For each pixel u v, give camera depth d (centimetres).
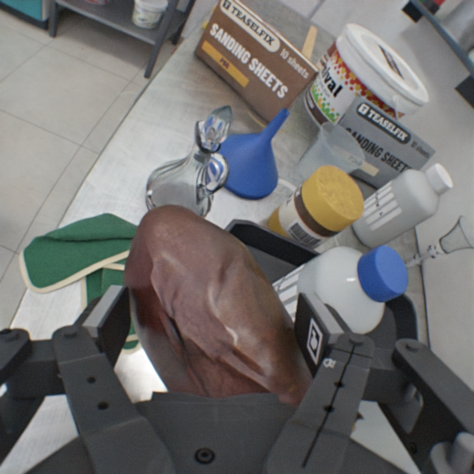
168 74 52.5
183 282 11.9
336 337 10.2
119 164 39.6
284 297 31.4
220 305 11.9
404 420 8.2
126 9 160.1
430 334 54.0
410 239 65.8
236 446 5.5
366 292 25.4
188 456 5.1
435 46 82.0
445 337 50.6
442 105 72.5
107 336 9.9
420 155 61.5
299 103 68.9
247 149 44.8
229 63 56.4
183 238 12.8
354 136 58.2
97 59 165.9
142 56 185.5
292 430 5.0
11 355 6.9
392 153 61.1
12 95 128.2
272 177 48.4
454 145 64.8
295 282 30.6
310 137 64.0
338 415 5.7
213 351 11.2
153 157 42.8
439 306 54.7
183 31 201.1
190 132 48.3
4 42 138.7
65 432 23.6
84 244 32.4
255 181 46.3
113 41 179.8
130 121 43.7
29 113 129.1
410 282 58.7
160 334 11.8
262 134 43.9
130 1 166.2
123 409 5.4
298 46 86.8
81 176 129.9
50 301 28.4
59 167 126.2
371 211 52.7
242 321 11.9
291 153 58.1
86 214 34.5
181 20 180.2
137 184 39.6
